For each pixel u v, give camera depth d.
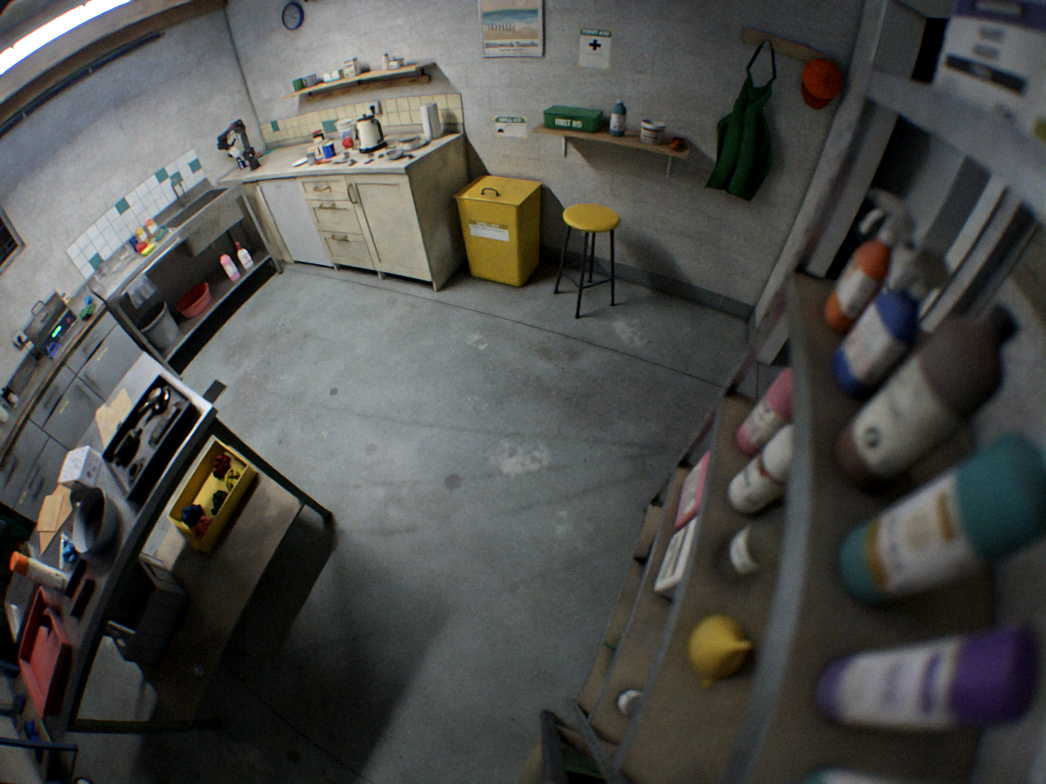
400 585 1.426
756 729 0.224
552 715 1.097
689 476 1.096
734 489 0.697
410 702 1.160
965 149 0.117
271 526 1.332
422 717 1.128
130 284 1.445
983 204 0.307
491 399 1.927
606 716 0.797
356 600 1.382
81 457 0.683
